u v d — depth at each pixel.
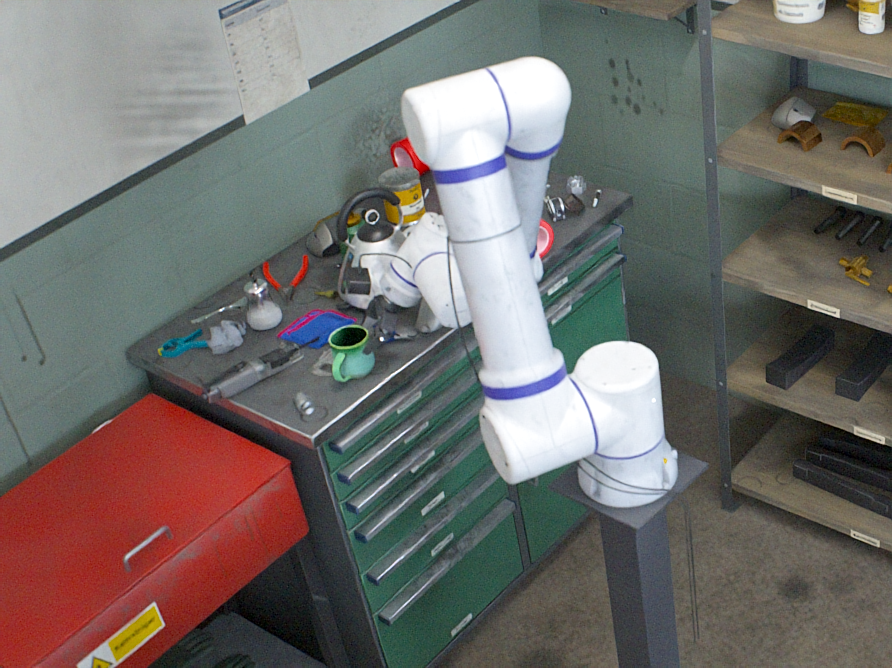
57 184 2.814
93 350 3.029
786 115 3.417
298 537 2.992
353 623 3.281
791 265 3.556
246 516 2.830
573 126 4.216
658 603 2.949
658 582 2.917
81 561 2.659
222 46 3.080
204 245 3.221
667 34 3.819
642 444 2.624
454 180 2.315
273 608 3.505
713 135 3.300
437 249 2.832
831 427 4.183
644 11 3.532
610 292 3.703
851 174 3.245
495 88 2.299
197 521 2.750
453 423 3.237
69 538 2.713
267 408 2.900
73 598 2.577
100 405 3.092
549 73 2.344
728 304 4.283
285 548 2.966
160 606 2.689
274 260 3.378
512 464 2.481
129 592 2.607
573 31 4.000
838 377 3.664
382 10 3.484
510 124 2.323
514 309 2.413
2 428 2.874
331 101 3.432
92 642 2.557
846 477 4.000
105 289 3.007
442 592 3.453
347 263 3.140
